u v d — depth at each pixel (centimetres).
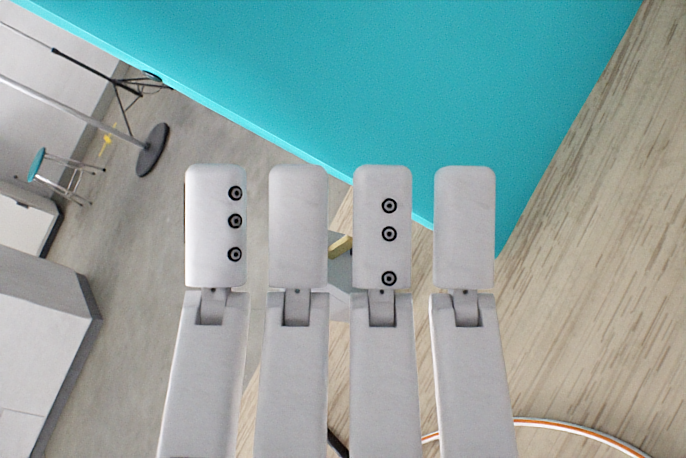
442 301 13.8
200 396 12.1
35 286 338.2
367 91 25.5
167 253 311.4
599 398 26.1
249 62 22.3
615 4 31.3
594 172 30.8
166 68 20.9
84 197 493.7
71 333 331.3
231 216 13.5
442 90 27.6
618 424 25.0
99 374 321.9
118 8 19.2
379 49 25.1
